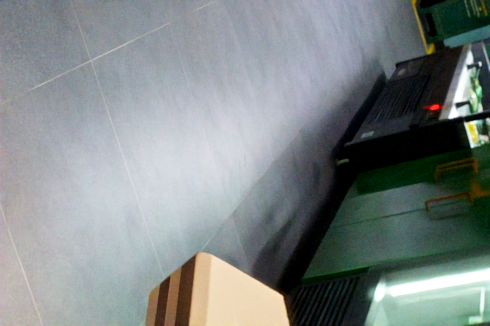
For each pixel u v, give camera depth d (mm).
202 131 3083
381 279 3010
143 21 2873
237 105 3446
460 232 3212
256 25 3888
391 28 6708
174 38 3062
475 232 3169
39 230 2090
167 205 2710
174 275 183
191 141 2981
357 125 5061
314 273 3273
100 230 2331
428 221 3415
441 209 3495
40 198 2125
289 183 3770
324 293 3092
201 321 168
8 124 2082
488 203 3399
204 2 3397
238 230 3155
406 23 7353
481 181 3660
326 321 2854
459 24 7994
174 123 2896
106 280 2299
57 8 2410
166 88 2906
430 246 3175
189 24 3212
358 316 2773
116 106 2573
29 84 2200
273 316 181
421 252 3148
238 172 3288
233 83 3465
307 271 3314
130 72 2704
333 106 4701
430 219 3428
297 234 3703
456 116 4234
